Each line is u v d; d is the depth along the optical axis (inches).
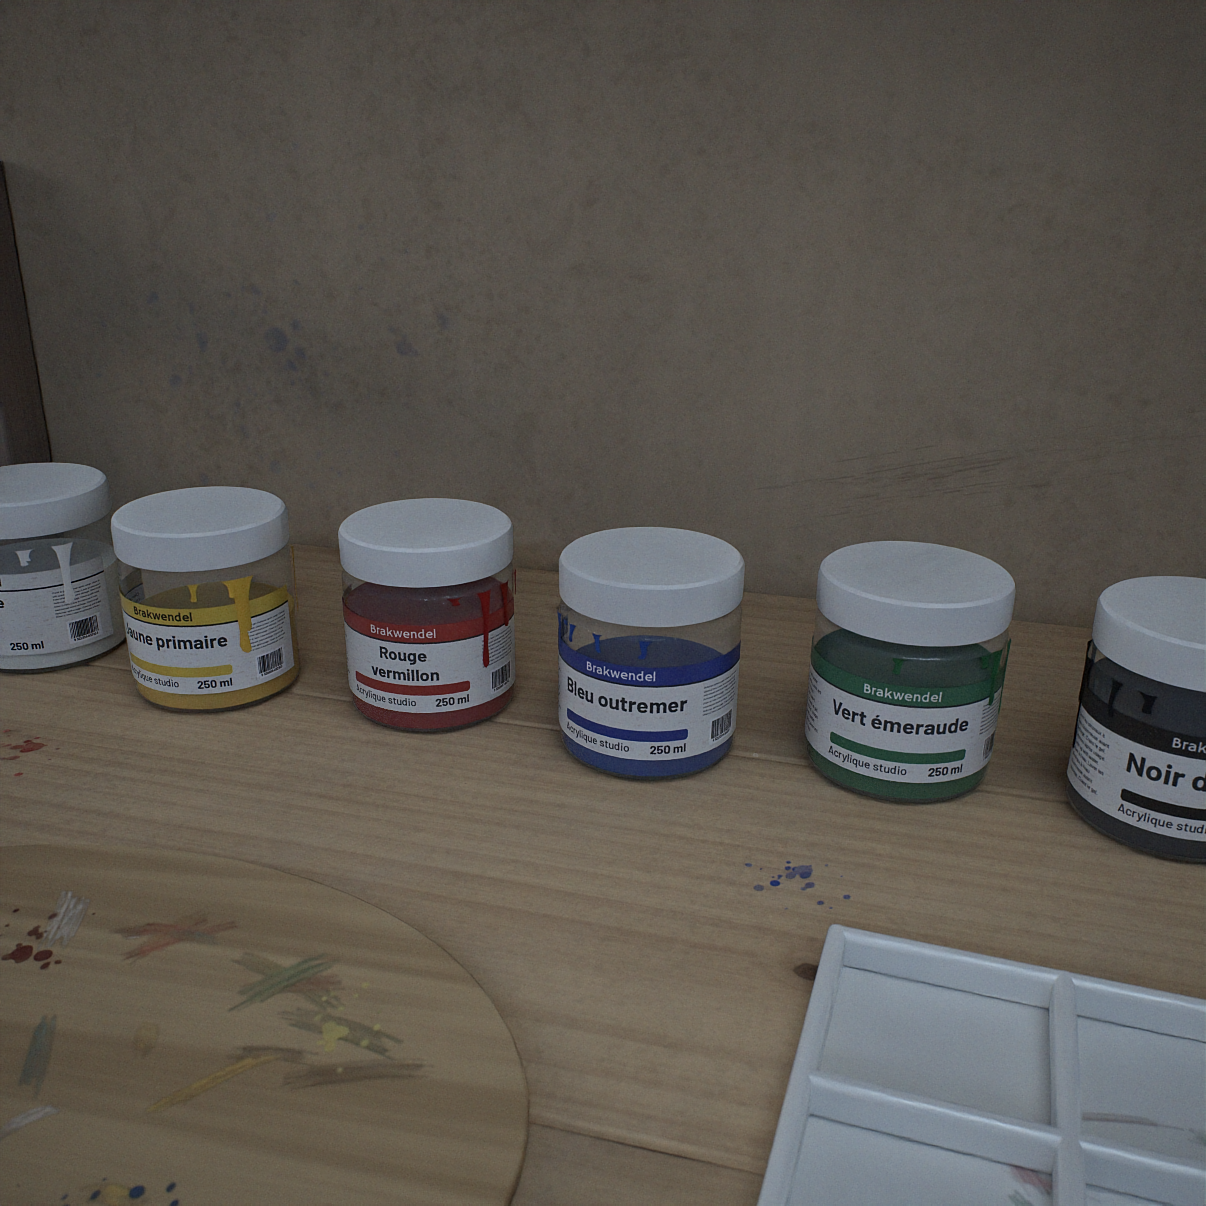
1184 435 22.85
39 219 27.76
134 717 20.49
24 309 28.56
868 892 16.02
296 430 27.96
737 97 22.81
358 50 24.40
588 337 25.28
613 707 18.19
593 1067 13.00
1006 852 16.93
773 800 18.18
